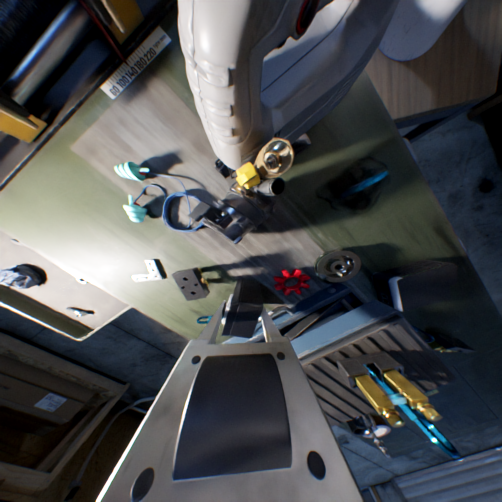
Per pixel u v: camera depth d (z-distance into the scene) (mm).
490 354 386
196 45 69
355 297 270
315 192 236
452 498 1661
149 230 246
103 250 255
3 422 833
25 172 212
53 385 914
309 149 216
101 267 265
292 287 282
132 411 1262
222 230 172
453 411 474
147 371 1104
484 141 678
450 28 250
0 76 175
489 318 342
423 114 295
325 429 56
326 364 183
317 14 103
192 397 55
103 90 186
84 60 173
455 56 262
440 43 255
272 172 121
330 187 234
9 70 173
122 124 197
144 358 1058
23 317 904
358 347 177
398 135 214
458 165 708
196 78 83
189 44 71
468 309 331
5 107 139
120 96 188
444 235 269
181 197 230
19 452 842
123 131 200
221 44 67
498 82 608
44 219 234
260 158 116
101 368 1076
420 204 248
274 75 113
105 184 221
